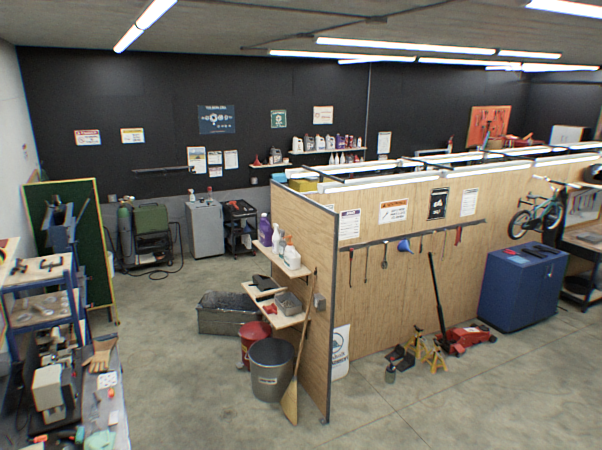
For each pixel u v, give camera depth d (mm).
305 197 3171
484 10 2406
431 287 4381
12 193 3543
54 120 5381
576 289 5213
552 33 3389
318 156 7443
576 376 3970
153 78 5780
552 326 4798
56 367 2285
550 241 5028
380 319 4154
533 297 4572
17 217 3593
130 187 6083
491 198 4395
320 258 3084
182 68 5917
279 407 3551
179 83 5960
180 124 6142
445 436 3273
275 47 4898
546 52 5029
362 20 2817
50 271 2761
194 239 6321
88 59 5351
